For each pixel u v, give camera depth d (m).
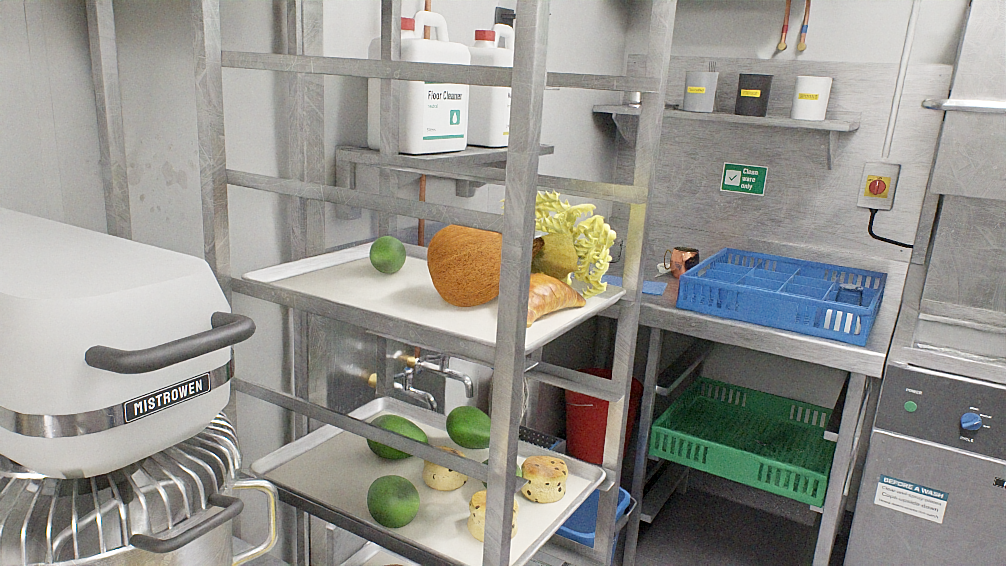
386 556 1.441
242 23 1.278
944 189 1.713
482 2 1.883
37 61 1.010
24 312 0.508
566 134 2.442
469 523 1.018
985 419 1.772
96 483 0.621
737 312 2.073
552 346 2.675
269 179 0.954
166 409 0.576
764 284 2.262
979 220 2.183
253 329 0.574
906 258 2.395
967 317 2.235
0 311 0.516
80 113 1.072
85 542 0.785
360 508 1.066
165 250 0.637
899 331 2.089
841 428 1.972
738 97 2.345
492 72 0.757
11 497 0.730
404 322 0.896
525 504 1.100
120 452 0.551
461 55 1.484
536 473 1.096
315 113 1.118
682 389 2.886
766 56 2.484
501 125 1.665
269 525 0.746
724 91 2.572
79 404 0.521
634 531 2.375
